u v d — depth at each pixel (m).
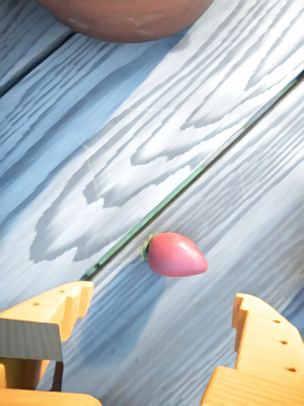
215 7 0.172
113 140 0.164
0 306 0.155
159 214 0.162
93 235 0.159
